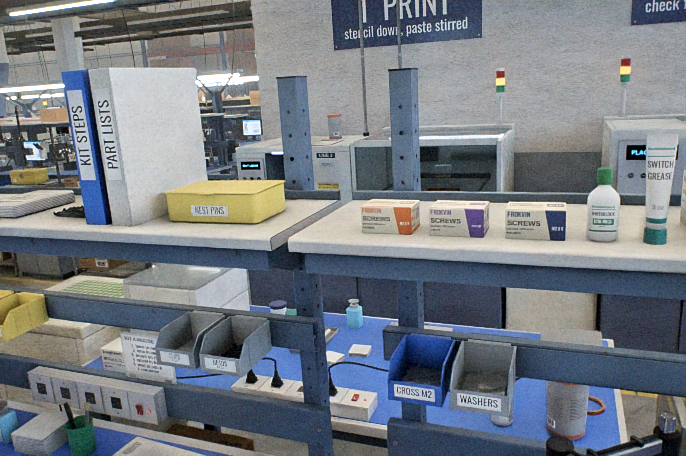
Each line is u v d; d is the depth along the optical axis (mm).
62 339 2253
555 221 826
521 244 826
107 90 1035
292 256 1268
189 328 1405
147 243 1050
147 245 1075
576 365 1091
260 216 1051
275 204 1107
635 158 3226
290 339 1319
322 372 1397
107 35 13441
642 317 3436
